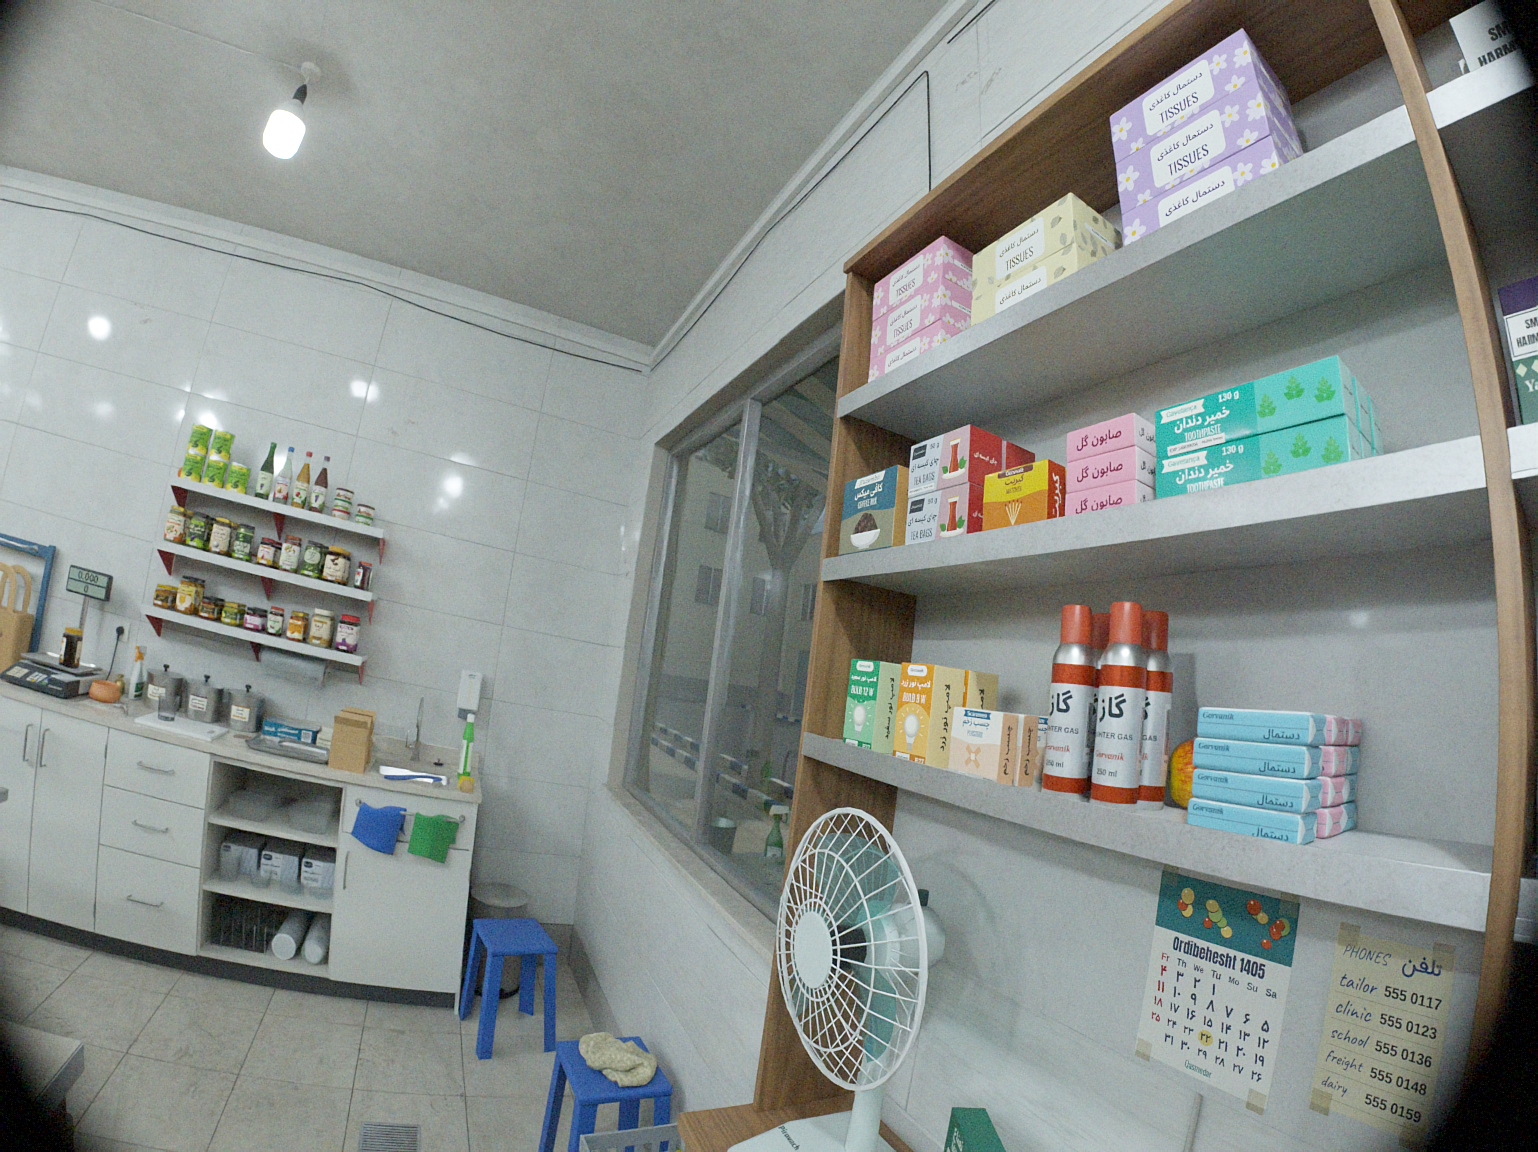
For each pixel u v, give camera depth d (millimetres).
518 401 3296
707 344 2717
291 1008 1998
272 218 2674
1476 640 396
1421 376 469
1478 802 368
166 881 1905
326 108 1981
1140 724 568
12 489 2108
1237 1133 479
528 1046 2271
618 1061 1620
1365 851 368
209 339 2617
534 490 3288
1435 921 275
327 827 2382
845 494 1107
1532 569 356
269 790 2549
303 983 2138
